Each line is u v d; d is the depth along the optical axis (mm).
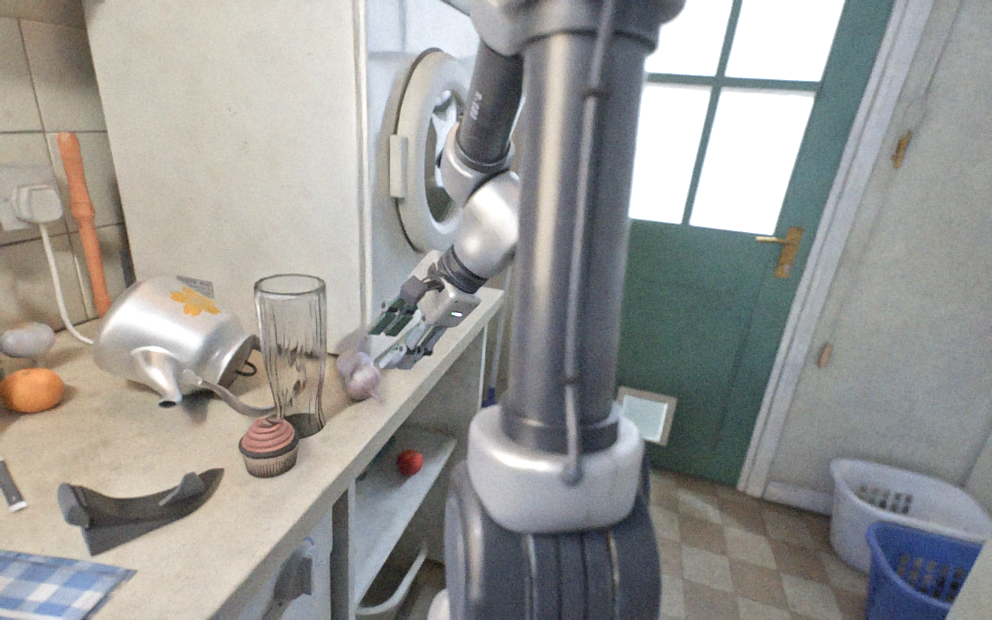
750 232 1815
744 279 1866
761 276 1848
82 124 897
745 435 2057
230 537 542
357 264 818
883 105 1596
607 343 299
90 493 517
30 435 664
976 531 1740
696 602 1627
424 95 825
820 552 1875
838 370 1887
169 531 544
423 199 877
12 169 779
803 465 2036
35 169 806
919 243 1700
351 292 838
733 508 2032
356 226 796
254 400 771
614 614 321
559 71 267
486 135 519
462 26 1006
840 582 1763
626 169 282
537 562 310
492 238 589
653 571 325
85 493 509
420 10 833
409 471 1298
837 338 1852
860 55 1584
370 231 795
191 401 756
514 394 316
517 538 312
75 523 491
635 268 1950
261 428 614
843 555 1849
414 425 1514
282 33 728
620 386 2134
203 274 901
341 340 875
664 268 1923
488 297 1270
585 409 301
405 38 801
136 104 824
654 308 1993
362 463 700
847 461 1925
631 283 1984
